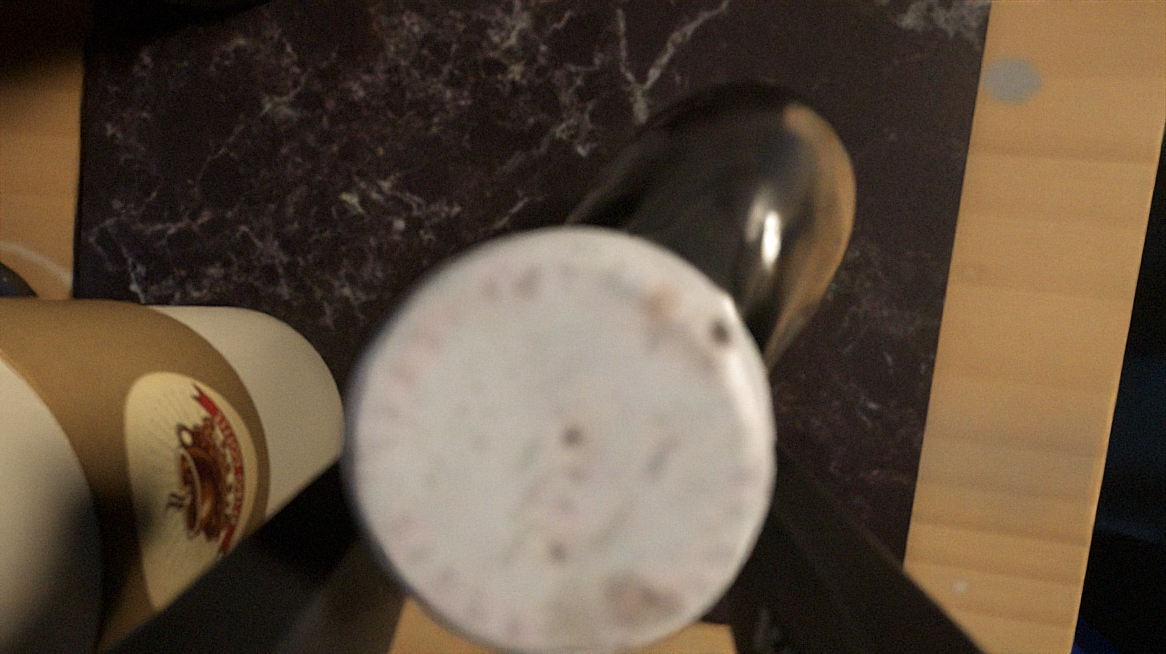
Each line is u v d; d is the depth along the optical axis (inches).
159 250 8.78
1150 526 38.24
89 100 8.73
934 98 7.84
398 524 2.29
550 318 2.21
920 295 7.99
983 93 7.90
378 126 8.43
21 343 4.94
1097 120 7.81
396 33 8.33
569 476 2.24
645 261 2.21
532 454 2.24
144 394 5.54
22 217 9.05
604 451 2.22
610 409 2.21
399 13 8.31
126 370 5.55
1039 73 7.82
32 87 8.91
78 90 8.86
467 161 8.36
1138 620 38.63
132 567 4.99
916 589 2.83
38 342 5.07
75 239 9.00
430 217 8.45
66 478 4.60
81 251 8.88
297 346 8.33
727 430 2.18
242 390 6.73
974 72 7.78
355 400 2.27
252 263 8.69
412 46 8.33
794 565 3.01
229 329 7.48
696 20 8.01
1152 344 37.60
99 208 8.82
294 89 8.49
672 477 2.21
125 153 8.74
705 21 8.00
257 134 8.57
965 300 8.07
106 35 8.66
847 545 3.02
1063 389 8.04
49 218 9.01
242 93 8.55
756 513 2.22
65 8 8.80
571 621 2.27
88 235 8.86
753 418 2.19
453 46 8.28
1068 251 7.93
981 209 7.98
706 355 2.17
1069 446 8.07
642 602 2.24
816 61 7.92
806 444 8.22
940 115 7.84
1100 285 7.92
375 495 2.28
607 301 2.19
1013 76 7.85
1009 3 7.81
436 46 8.30
